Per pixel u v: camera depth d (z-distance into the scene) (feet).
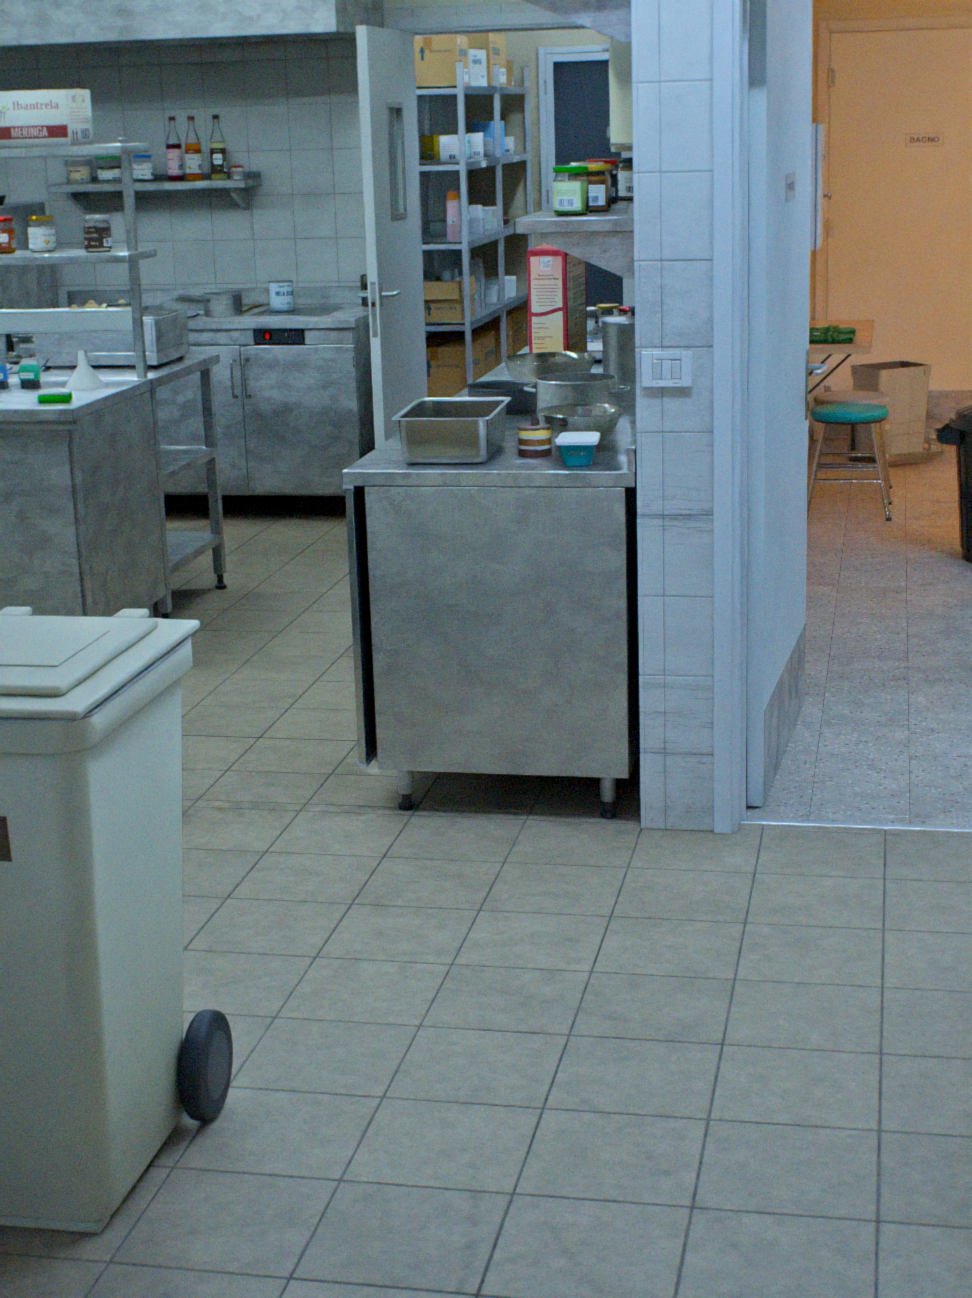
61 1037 10.354
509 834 16.441
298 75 29.802
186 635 11.081
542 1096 12.071
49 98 21.542
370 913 14.913
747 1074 12.258
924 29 32.994
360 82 26.437
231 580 25.767
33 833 10.002
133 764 10.584
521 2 28.929
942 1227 10.529
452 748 16.732
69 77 30.495
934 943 14.061
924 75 33.044
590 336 25.142
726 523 15.622
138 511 22.187
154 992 11.168
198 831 16.743
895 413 32.041
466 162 35.495
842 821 16.492
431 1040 12.843
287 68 29.807
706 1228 10.595
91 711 9.842
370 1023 13.123
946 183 33.424
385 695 16.725
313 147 30.042
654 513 15.757
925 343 34.177
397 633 16.559
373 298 27.170
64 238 31.187
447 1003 13.370
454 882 15.459
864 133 33.472
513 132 41.711
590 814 16.849
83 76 30.448
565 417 16.767
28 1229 10.792
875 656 21.312
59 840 9.988
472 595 16.343
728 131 14.841
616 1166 11.244
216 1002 13.495
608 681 16.308
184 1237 10.669
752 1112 11.795
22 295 29.892
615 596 16.107
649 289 15.304
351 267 30.412
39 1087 10.480
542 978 13.705
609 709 16.369
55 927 10.150
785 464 17.374
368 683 17.016
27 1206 10.740
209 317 29.102
